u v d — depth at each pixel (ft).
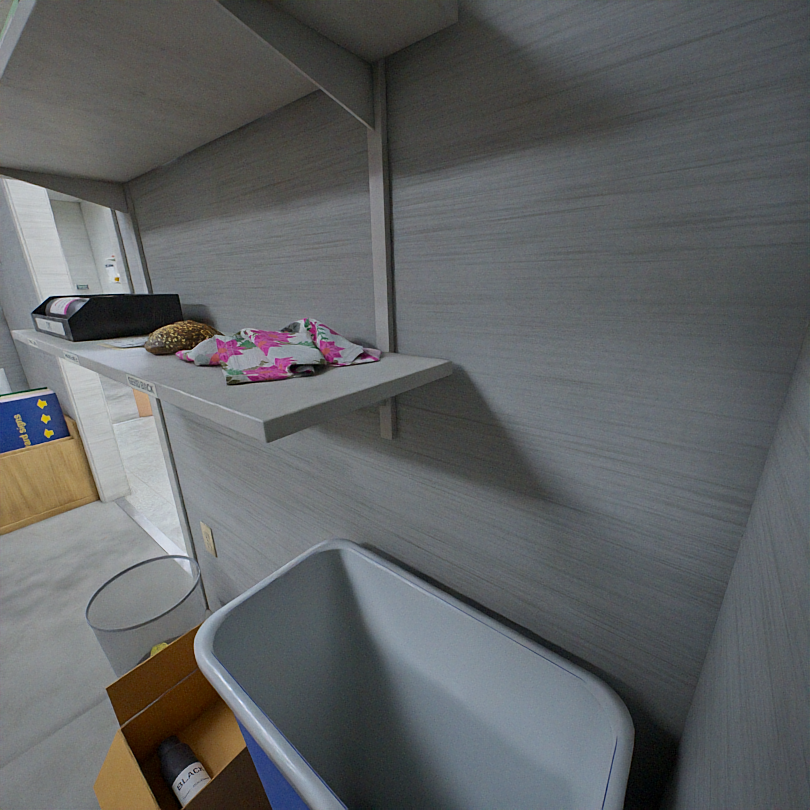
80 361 1.896
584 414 1.353
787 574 0.708
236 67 1.463
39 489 6.739
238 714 1.423
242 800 2.700
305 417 1.024
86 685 3.985
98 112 1.816
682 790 1.202
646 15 0.992
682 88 0.986
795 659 0.592
